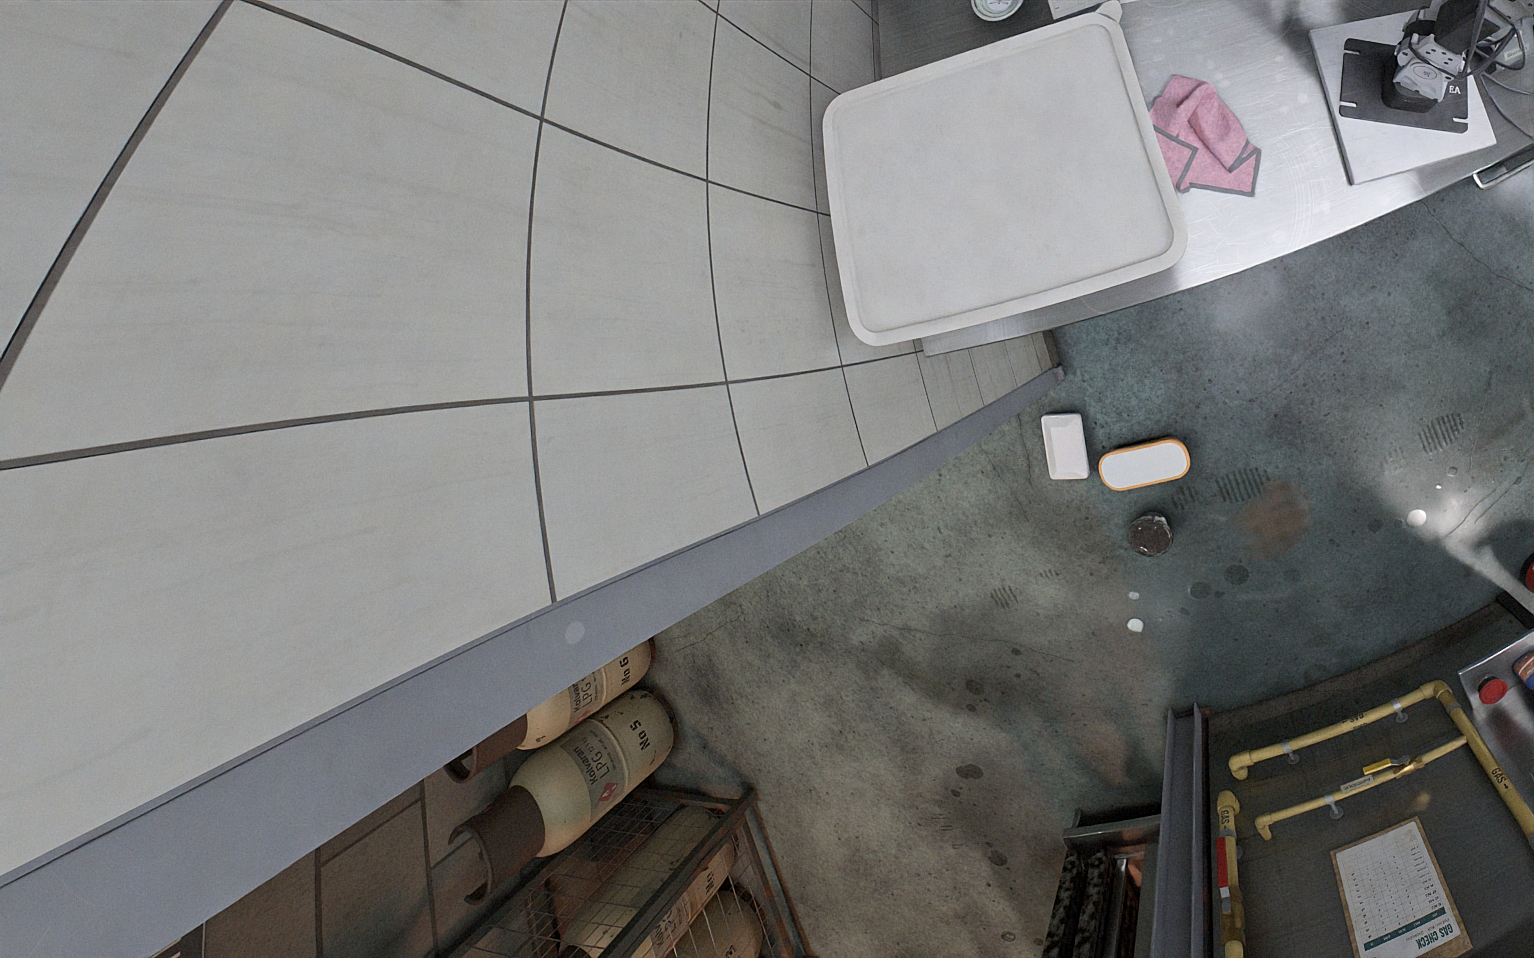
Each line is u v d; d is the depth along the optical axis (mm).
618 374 203
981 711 766
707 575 181
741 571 211
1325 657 930
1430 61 653
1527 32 824
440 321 94
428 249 100
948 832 498
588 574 103
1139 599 1022
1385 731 629
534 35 213
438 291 99
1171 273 705
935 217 538
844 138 569
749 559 226
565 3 249
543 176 198
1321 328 1408
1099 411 1282
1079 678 871
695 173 374
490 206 148
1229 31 868
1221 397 1316
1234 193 756
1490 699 591
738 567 211
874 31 906
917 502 1098
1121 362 1349
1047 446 1169
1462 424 1271
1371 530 1132
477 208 138
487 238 140
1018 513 1122
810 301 486
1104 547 1095
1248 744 684
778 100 556
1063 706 812
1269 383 1336
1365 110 789
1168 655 932
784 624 790
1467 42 582
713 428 267
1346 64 820
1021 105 600
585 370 177
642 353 234
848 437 434
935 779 601
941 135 579
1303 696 839
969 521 1092
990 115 593
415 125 109
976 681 822
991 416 830
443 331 94
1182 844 394
